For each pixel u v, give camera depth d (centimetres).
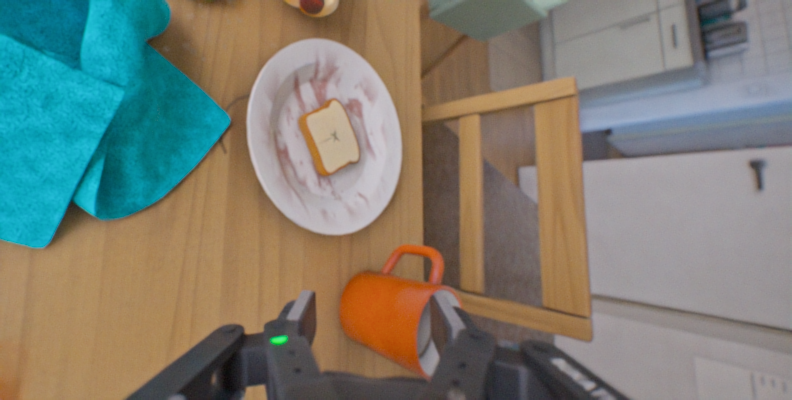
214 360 10.5
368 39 39.9
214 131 26.8
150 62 24.2
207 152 26.7
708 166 167.2
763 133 340.5
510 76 247.1
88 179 19.4
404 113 43.0
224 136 27.7
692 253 171.7
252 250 28.3
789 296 148.4
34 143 17.5
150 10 21.1
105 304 21.7
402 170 41.7
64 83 16.8
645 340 158.4
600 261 202.0
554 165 51.6
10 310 18.9
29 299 19.4
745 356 134.9
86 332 20.9
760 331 152.4
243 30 29.6
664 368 152.6
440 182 99.9
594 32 256.1
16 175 18.3
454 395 7.1
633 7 238.8
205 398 10.0
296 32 33.3
